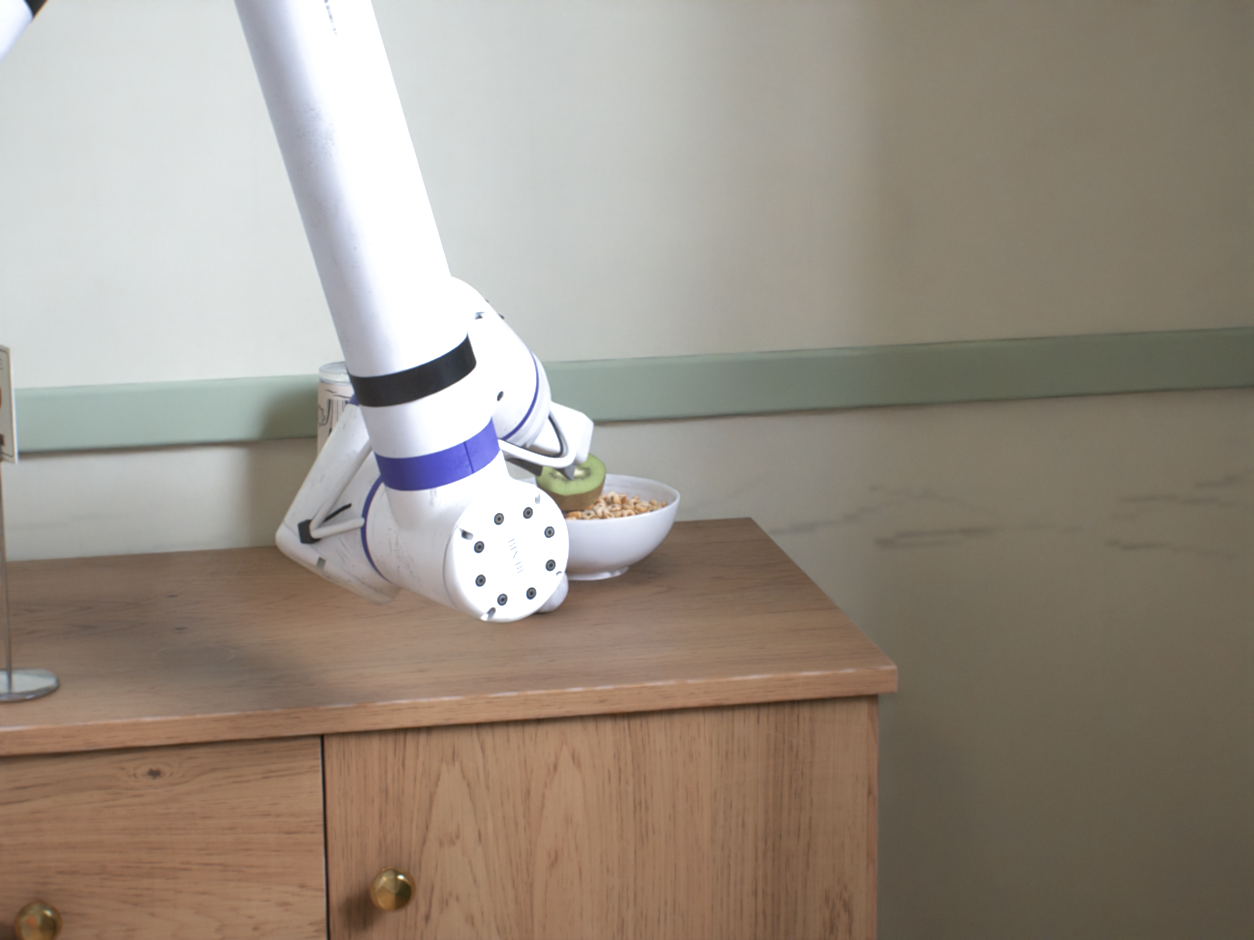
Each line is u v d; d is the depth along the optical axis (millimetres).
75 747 2418
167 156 2834
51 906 2428
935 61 2948
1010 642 3088
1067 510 3070
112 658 2571
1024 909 3153
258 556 2865
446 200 2890
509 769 2501
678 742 2523
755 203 2945
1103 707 3122
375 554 2382
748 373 2960
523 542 2318
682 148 2921
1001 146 2978
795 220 2956
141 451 2887
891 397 2992
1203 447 3082
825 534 3028
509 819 2510
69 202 2826
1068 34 2967
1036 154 2986
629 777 2521
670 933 2557
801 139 2940
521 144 2892
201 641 2614
